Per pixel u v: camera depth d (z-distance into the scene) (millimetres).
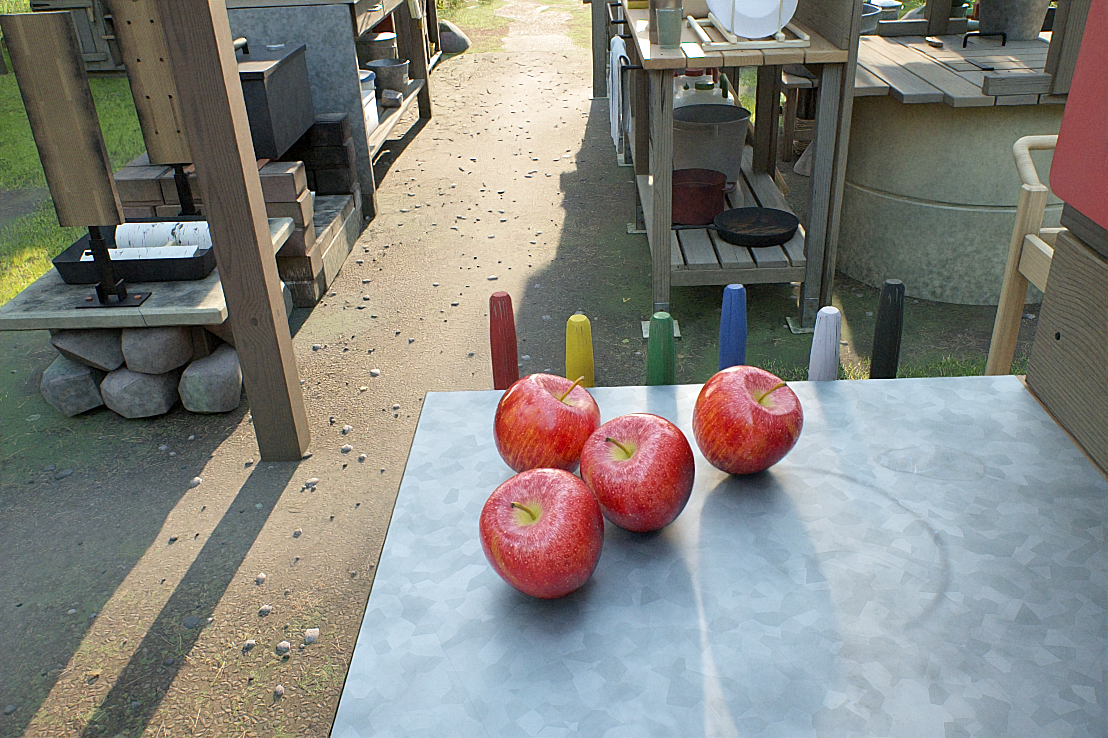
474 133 5064
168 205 2944
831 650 513
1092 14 595
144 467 2287
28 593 1893
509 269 3323
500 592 565
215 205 1980
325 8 3502
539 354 2733
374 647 529
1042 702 476
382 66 4758
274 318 2118
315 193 3611
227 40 1885
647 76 3338
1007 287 1462
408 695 497
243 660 1708
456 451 704
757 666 505
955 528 601
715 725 472
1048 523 602
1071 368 685
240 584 1891
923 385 763
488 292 3149
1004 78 2514
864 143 2927
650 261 3334
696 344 2748
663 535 607
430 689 500
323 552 1971
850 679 495
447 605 557
